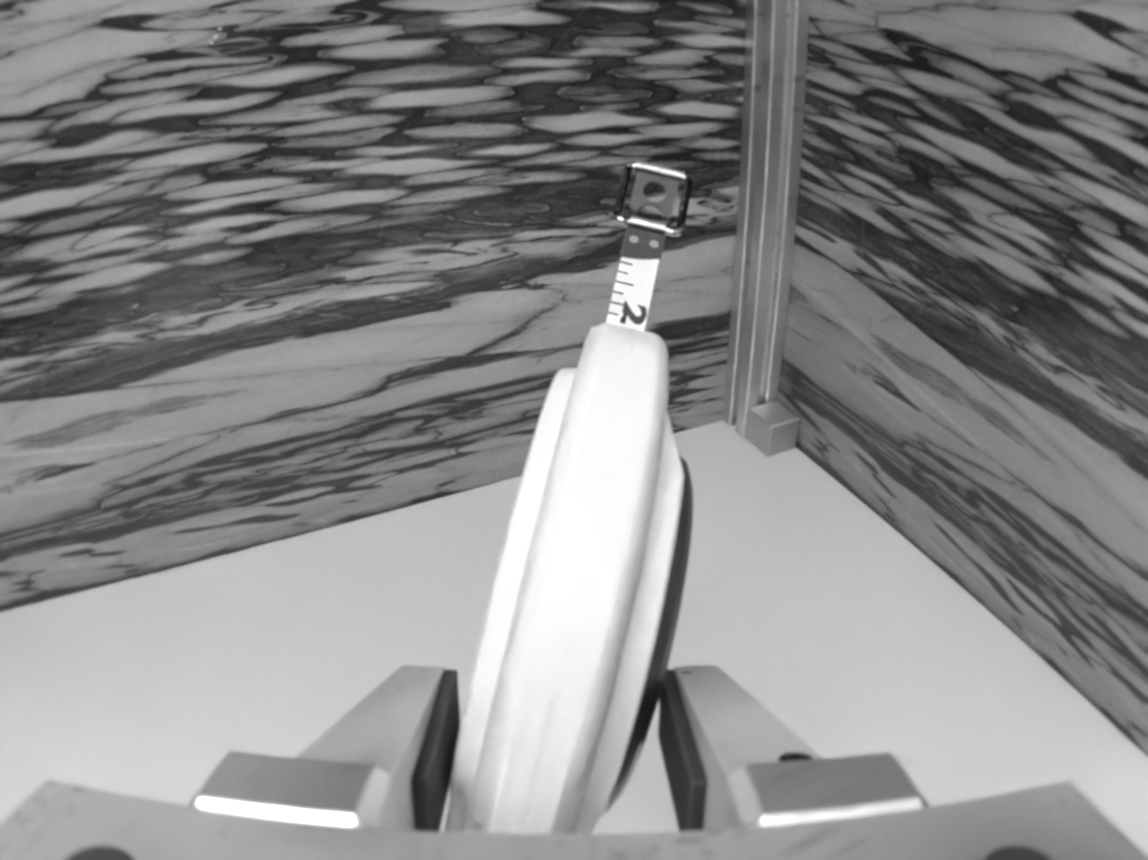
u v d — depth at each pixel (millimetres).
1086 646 500
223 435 624
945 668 549
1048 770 458
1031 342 504
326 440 668
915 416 635
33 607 606
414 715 98
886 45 548
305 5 494
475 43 559
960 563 618
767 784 71
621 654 95
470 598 633
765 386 804
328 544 689
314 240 583
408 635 598
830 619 601
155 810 55
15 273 488
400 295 635
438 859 53
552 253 674
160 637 587
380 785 72
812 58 629
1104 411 457
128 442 589
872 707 525
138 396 576
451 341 674
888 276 625
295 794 67
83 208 492
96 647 572
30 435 547
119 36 447
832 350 716
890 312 633
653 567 102
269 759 73
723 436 825
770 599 623
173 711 524
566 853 54
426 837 56
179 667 561
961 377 577
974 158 507
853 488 733
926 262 581
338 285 608
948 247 556
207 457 627
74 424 561
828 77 619
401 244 614
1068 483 498
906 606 608
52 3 414
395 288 630
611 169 658
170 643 582
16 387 525
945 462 613
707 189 706
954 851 51
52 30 423
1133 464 441
